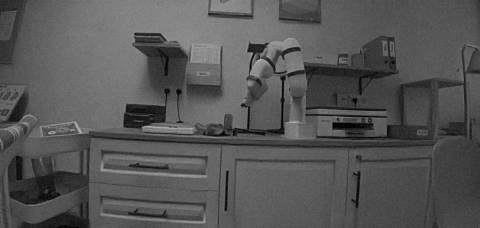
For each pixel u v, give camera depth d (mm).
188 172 800
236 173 811
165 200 781
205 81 1262
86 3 1325
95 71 1293
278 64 1361
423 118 1392
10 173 1200
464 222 561
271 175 811
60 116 1257
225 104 1322
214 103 1319
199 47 1331
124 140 790
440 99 1414
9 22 1271
